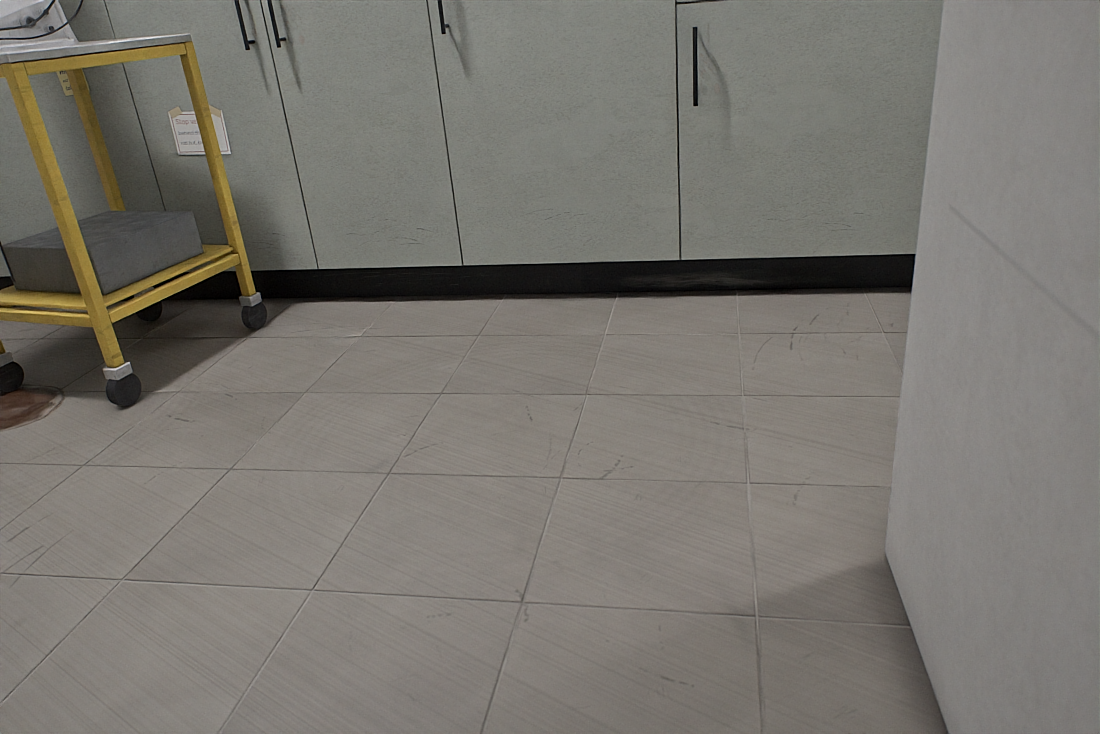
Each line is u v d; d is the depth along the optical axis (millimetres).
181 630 1093
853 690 910
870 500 1223
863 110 1776
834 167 1836
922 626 927
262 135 2047
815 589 1060
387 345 1934
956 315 792
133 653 1061
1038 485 612
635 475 1338
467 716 921
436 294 2221
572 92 1868
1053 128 579
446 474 1391
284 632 1073
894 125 1778
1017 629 657
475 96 1912
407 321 2067
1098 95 516
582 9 1790
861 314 1861
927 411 893
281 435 1569
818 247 1918
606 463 1378
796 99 1790
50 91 2099
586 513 1253
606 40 1808
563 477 1351
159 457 1531
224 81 2005
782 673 940
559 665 978
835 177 1845
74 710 982
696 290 2084
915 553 951
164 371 1906
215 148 1919
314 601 1122
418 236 2088
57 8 1654
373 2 1863
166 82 2033
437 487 1355
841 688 914
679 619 1031
